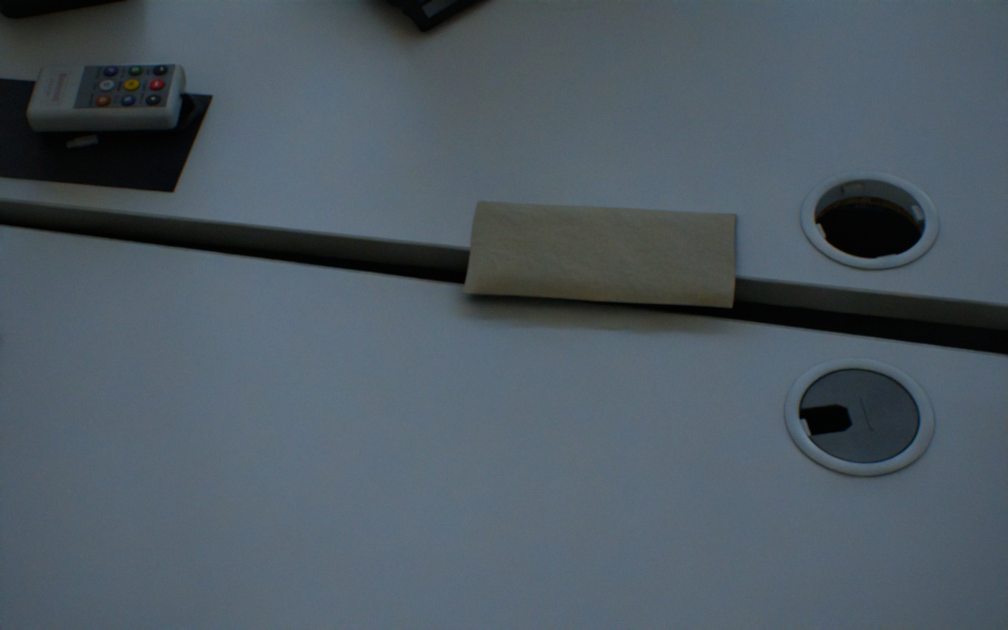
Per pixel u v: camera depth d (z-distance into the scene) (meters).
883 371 1.133
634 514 1.074
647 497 1.082
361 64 1.347
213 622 1.041
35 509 1.102
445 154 1.277
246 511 1.092
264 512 1.091
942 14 1.347
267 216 1.247
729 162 1.256
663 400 1.130
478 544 1.067
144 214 1.255
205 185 1.270
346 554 1.067
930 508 1.065
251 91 1.334
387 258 1.239
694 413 1.122
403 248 1.227
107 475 1.116
